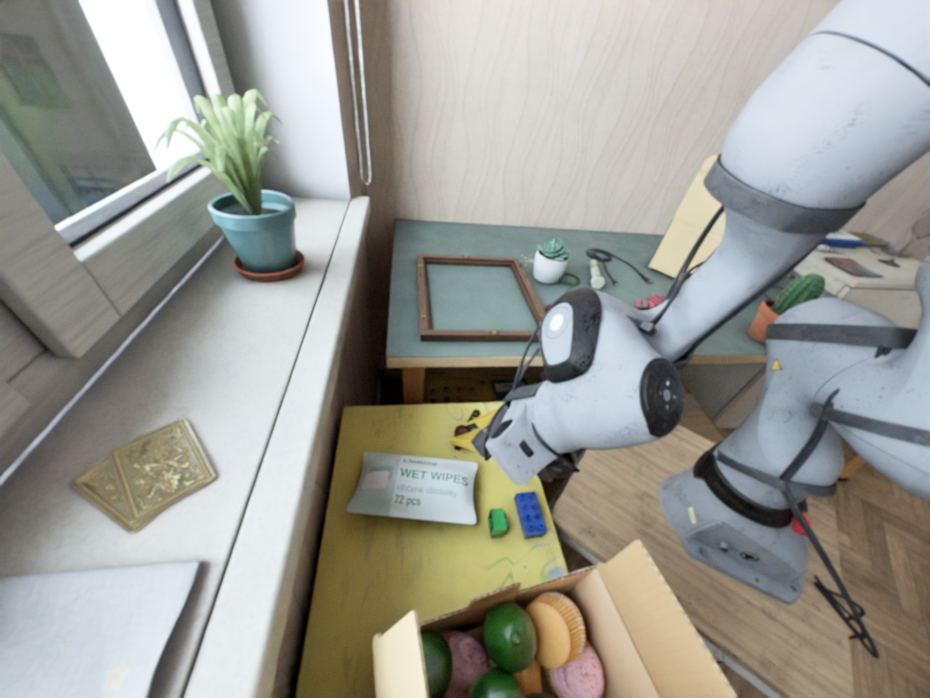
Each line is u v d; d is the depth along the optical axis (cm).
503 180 105.4
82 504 27.9
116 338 39.9
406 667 22.9
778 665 45.3
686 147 105.5
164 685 21.0
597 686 33.9
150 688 20.8
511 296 80.6
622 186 111.3
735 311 34.9
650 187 112.7
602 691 34.0
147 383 37.3
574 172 106.4
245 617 23.8
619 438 31.3
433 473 52.2
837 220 24.7
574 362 33.9
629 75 91.1
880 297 105.3
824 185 22.6
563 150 101.7
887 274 106.7
